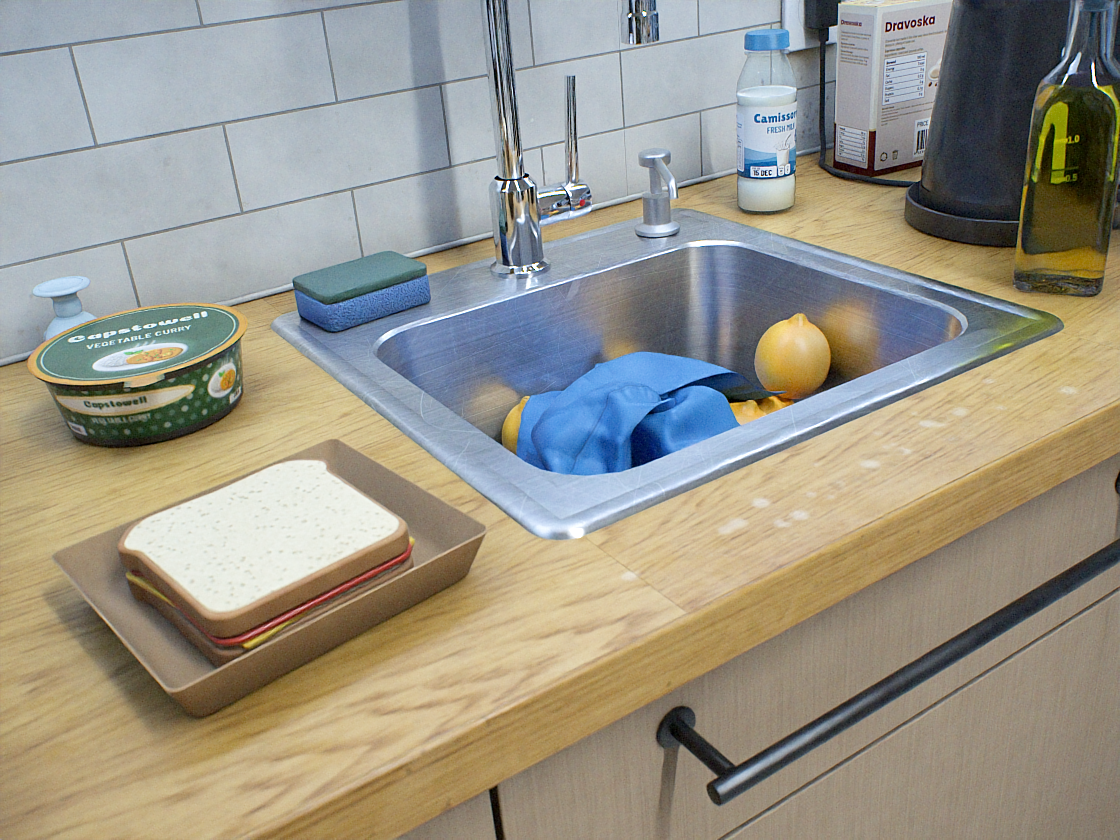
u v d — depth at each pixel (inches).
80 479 26.41
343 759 17.14
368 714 18.04
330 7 35.56
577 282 36.81
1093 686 32.47
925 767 28.41
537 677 18.53
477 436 26.58
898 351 33.59
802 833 26.13
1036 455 24.39
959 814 30.42
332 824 16.64
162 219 34.89
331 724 17.89
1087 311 30.76
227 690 18.14
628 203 44.47
